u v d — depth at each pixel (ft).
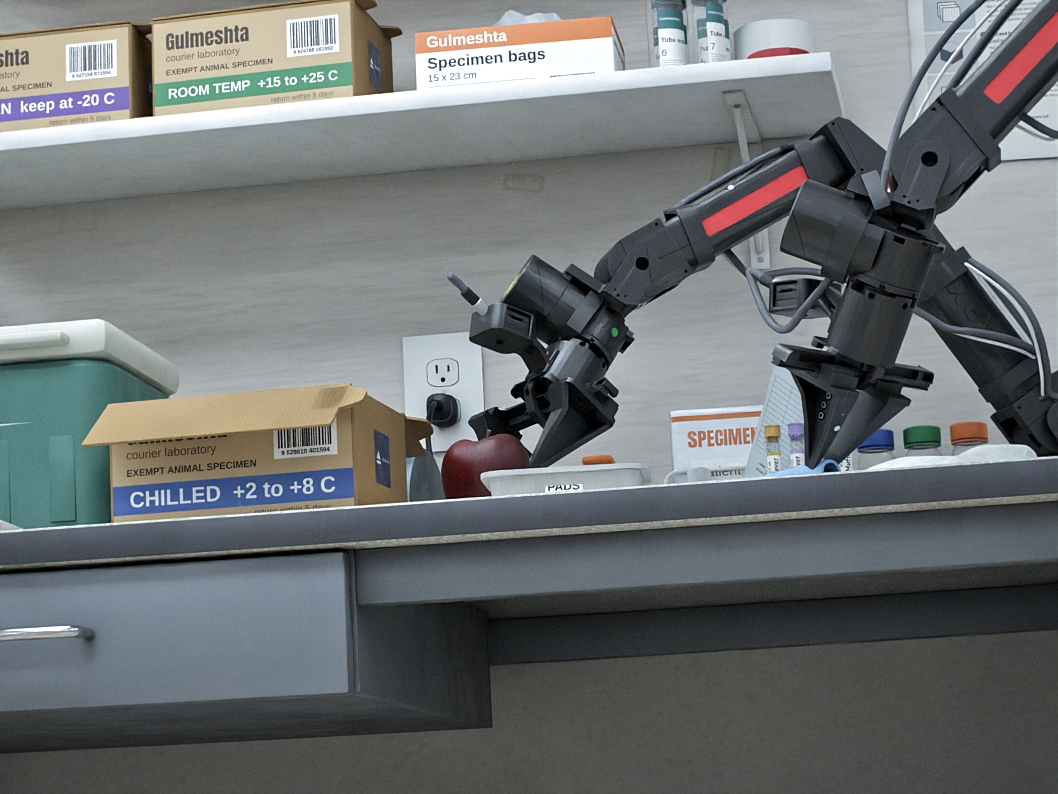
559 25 9.119
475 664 8.737
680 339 9.487
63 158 9.345
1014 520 6.957
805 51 8.952
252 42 9.209
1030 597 8.957
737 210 8.384
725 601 9.015
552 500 7.050
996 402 8.553
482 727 8.896
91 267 9.904
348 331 9.696
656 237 8.297
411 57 9.828
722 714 9.246
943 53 9.491
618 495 7.023
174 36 9.272
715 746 9.232
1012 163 9.391
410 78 9.815
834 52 9.564
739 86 8.890
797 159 8.451
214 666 7.173
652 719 9.283
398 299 9.684
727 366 9.443
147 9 10.037
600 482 7.308
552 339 8.241
